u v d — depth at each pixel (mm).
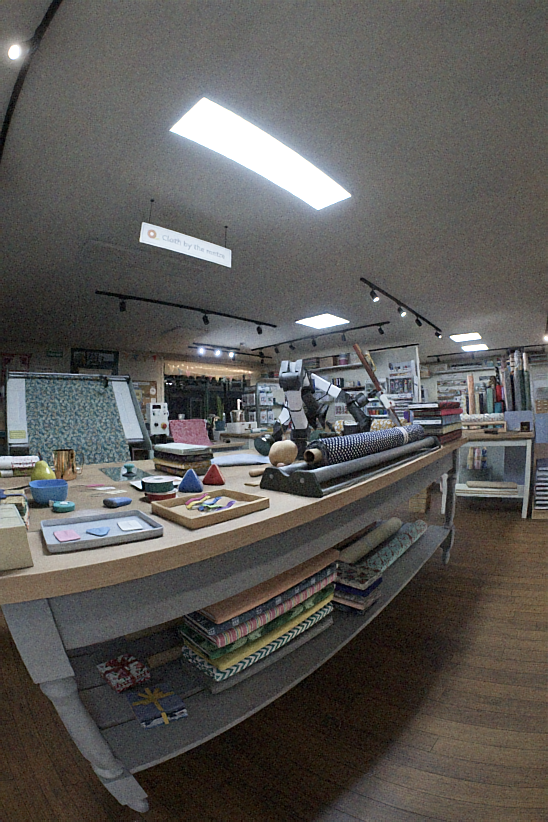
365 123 1224
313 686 955
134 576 411
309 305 4383
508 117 917
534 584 1321
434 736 571
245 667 746
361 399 1735
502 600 1287
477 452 3290
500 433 2720
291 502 726
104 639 415
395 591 1250
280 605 866
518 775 258
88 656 755
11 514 354
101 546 433
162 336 5708
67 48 541
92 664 719
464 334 5714
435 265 2937
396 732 638
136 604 474
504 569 1612
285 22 632
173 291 3608
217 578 606
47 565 335
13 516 348
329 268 3170
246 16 595
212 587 594
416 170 1561
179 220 2154
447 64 724
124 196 1742
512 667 772
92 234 2124
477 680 781
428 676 897
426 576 1783
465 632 1122
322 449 893
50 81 680
